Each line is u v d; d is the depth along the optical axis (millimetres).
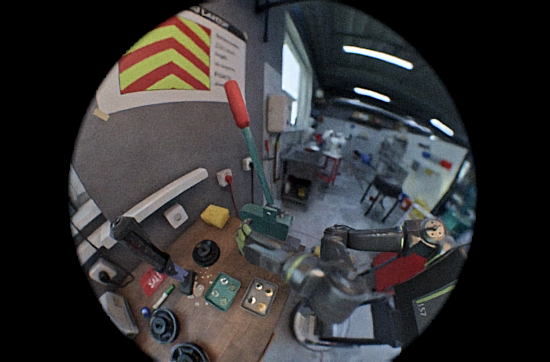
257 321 230
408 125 3125
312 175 1623
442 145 898
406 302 112
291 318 674
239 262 398
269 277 357
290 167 1705
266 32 350
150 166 275
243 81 505
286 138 1713
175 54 156
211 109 426
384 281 696
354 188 2753
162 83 189
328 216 1896
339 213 1957
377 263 942
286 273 145
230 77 418
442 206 1051
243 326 213
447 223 809
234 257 413
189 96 303
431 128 2225
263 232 366
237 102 178
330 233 342
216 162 583
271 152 1355
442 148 912
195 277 319
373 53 796
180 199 432
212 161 554
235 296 291
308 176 1660
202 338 156
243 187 914
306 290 126
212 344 148
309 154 1982
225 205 760
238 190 860
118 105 104
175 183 370
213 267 366
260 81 632
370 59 1241
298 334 492
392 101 2876
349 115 4339
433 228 122
